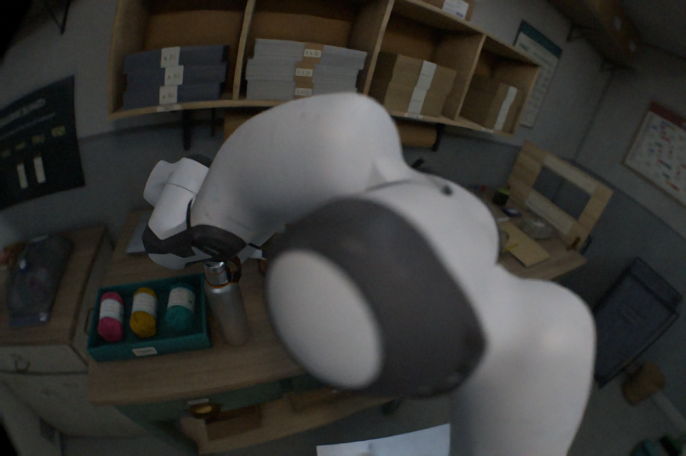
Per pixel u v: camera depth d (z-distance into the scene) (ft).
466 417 0.538
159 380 1.167
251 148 0.577
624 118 5.733
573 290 7.734
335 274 0.326
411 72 2.519
